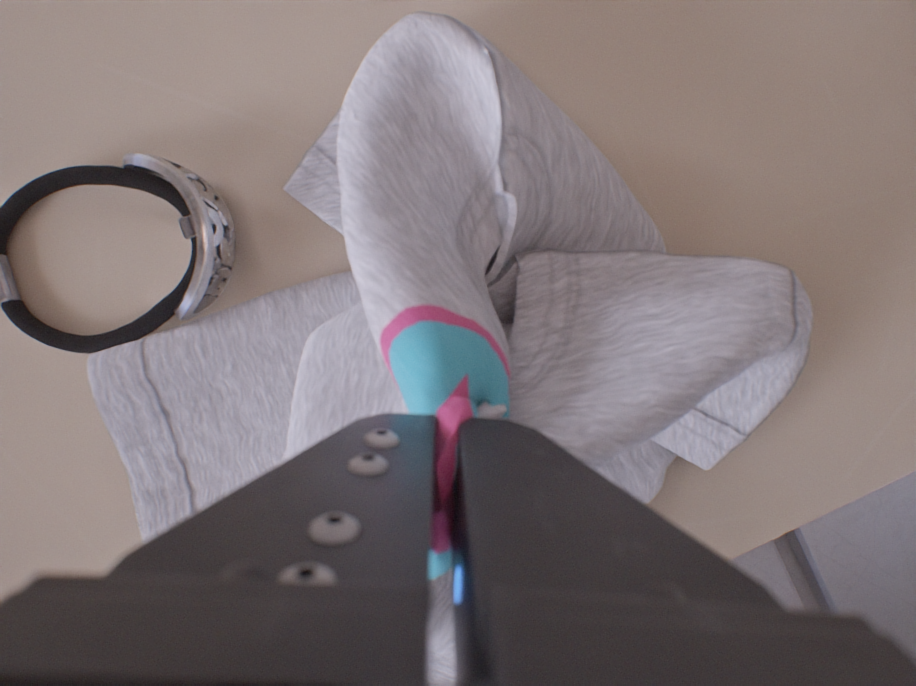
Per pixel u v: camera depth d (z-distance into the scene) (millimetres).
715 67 204
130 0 199
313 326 196
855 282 207
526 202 151
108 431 188
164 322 191
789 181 205
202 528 76
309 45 200
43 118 200
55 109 199
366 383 164
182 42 200
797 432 209
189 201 179
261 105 201
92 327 202
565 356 160
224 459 199
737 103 204
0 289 195
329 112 201
